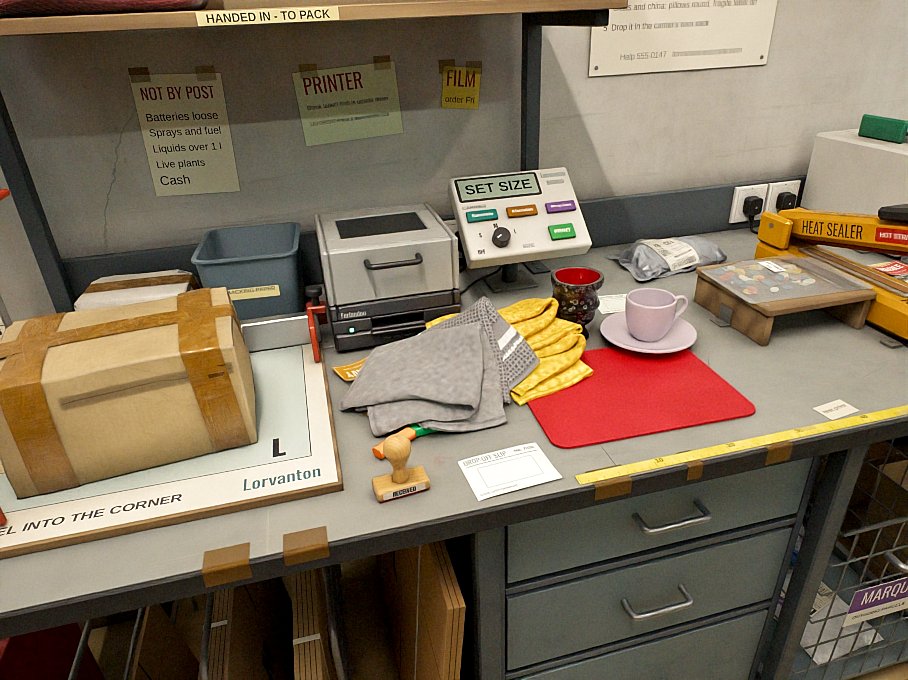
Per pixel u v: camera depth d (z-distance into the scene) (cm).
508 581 84.8
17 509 69.6
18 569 63.4
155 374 70.2
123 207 115.7
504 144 128.8
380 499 69.4
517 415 84.1
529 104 119.4
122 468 73.4
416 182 127.6
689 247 127.2
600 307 113.0
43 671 101.7
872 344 97.4
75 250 116.9
